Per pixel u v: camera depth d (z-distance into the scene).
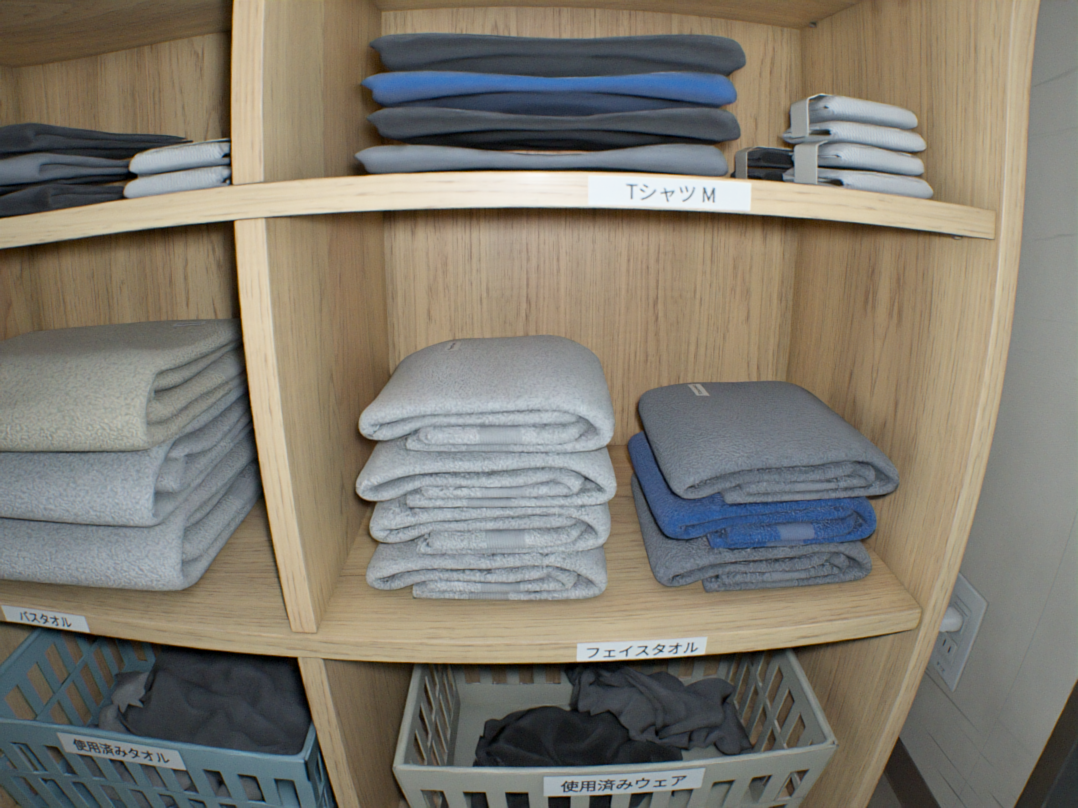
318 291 0.441
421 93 0.355
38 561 0.419
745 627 0.428
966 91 0.350
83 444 0.388
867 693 0.500
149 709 0.587
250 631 0.415
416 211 0.653
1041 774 0.451
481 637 0.423
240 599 0.449
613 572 0.498
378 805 0.544
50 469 0.414
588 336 0.700
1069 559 0.453
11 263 0.603
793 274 0.684
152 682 0.616
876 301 0.511
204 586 0.460
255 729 0.609
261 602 0.448
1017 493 0.535
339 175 0.481
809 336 0.654
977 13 0.324
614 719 0.717
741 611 0.446
